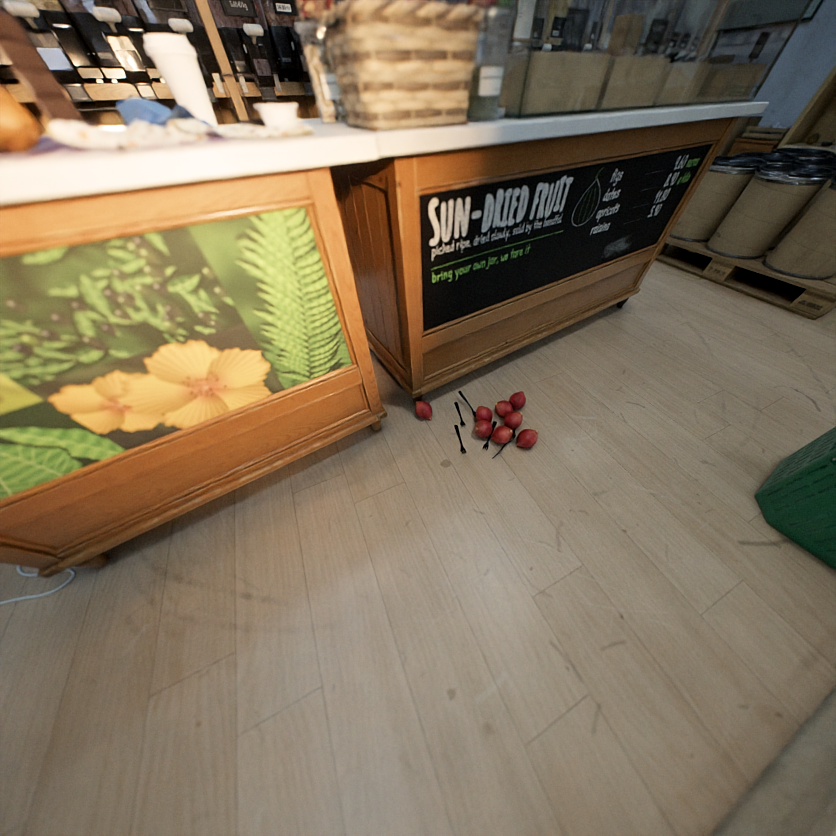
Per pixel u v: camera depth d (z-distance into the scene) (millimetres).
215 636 690
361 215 818
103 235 402
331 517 879
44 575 686
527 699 609
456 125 555
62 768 557
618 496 907
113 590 759
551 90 641
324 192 504
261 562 798
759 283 1860
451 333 981
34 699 622
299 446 900
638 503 891
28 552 639
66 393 503
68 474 589
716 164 1724
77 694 626
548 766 548
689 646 661
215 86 1181
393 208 633
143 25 1023
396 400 1210
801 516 761
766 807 484
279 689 626
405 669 644
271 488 948
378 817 513
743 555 787
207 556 811
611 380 1268
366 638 682
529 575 764
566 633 681
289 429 845
